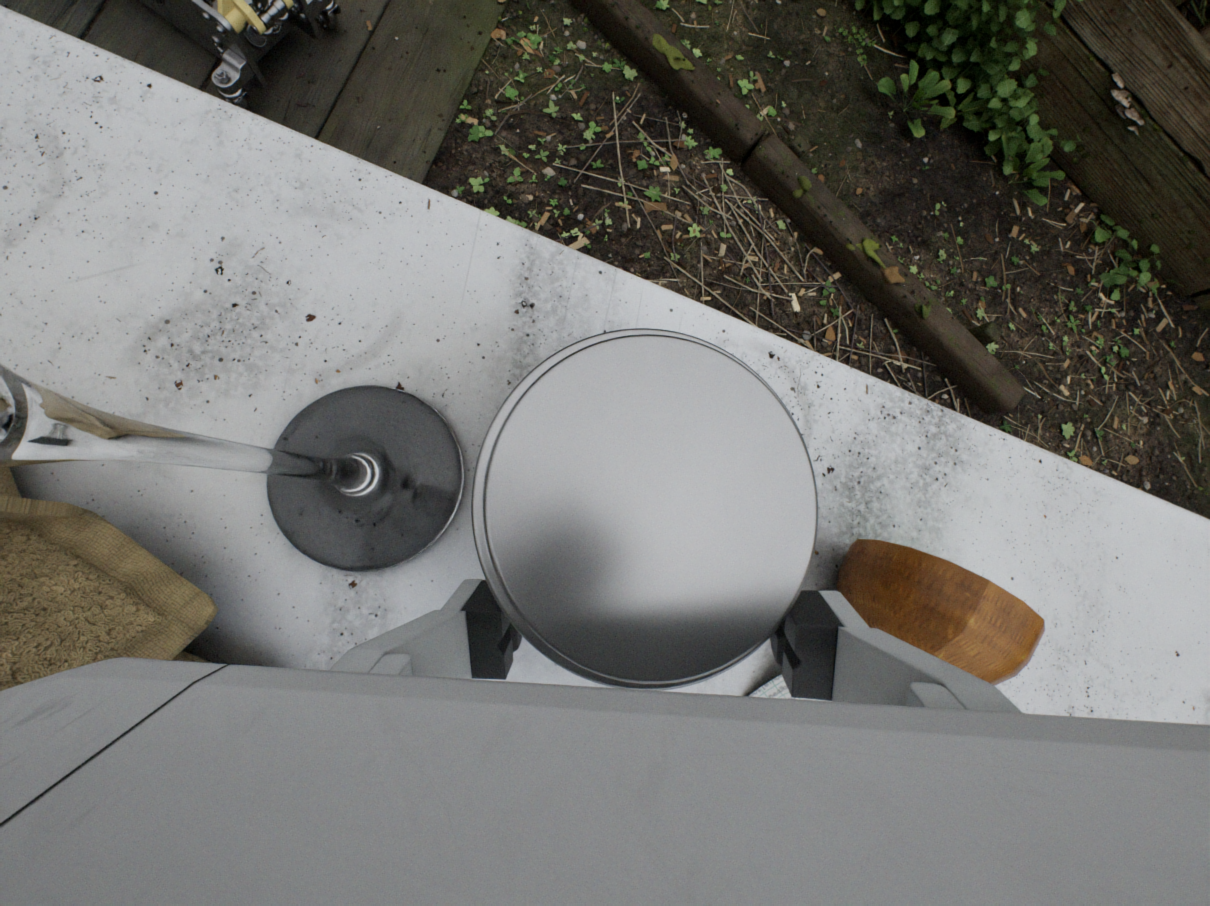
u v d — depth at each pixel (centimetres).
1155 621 20.3
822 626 9.3
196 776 5.3
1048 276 116.3
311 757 5.5
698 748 5.4
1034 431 109.9
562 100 101.2
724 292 101.9
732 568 9.2
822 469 18.8
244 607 15.0
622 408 9.3
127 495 14.9
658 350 9.5
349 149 93.1
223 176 16.6
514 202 97.1
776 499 9.5
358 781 5.2
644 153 103.0
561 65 102.8
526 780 5.1
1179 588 20.7
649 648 8.7
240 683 6.8
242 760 5.5
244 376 15.9
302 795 5.0
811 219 102.8
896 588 14.3
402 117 95.6
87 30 88.7
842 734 5.6
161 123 16.5
